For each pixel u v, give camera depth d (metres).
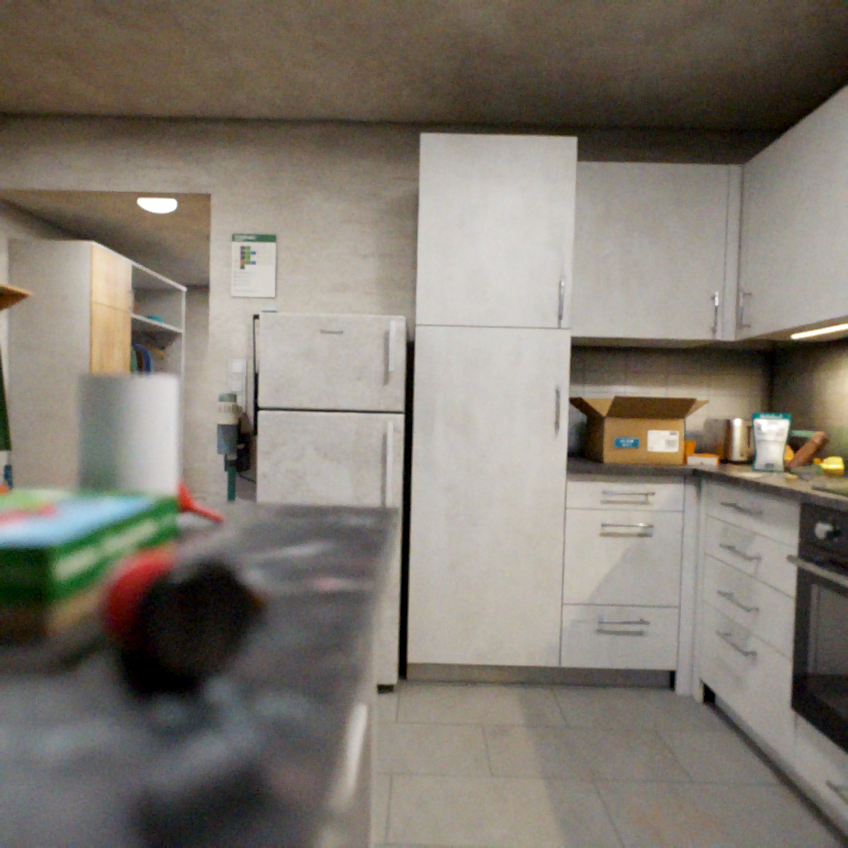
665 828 1.633
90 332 4.277
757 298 2.430
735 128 2.882
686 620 2.400
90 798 0.299
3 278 4.208
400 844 1.547
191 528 0.959
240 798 0.302
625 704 2.327
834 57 2.298
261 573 0.708
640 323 2.591
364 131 2.917
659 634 2.403
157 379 0.816
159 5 2.098
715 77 2.454
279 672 0.446
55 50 2.383
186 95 2.705
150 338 5.778
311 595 0.630
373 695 1.193
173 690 0.414
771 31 2.154
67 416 4.297
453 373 2.373
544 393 2.374
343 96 2.679
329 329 2.301
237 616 0.438
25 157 2.931
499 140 2.342
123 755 0.336
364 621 0.561
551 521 2.391
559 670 2.476
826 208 2.022
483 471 2.386
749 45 2.238
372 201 2.928
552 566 2.396
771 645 1.872
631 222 2.577
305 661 0.467
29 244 4.258
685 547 2.391
